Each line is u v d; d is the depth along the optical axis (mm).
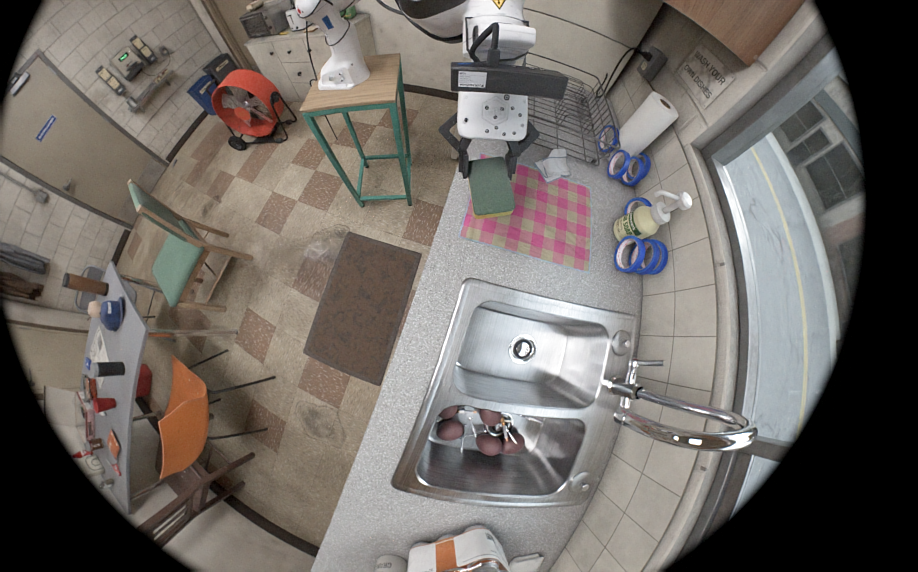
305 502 583
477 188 334
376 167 1685
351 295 1267
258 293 1245
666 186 419
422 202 1551
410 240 1432
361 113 1968
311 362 1074
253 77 1312
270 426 839
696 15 158
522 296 437
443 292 448
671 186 400
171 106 1615
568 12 559
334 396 988
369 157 1565
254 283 1274
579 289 439
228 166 1743
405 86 2042
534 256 478
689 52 311
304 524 474
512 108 268
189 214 1508
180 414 362
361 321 1200
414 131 1848
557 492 213
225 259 1338
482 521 195
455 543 148
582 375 398
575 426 317
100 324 389
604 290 433
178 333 661
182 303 813
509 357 517
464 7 215
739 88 179
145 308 1057
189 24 1353
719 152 283
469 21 222
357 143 1406
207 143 1923
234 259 1343
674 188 388
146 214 566
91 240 866
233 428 777
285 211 1523
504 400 348
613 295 425
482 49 228
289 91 1927
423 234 1449
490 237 500
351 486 242
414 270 1342
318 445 821
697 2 139
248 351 1060
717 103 248
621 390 286
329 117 1961
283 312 1202
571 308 418
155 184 1672
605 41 584
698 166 318
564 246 486
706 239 266
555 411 318
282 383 992
